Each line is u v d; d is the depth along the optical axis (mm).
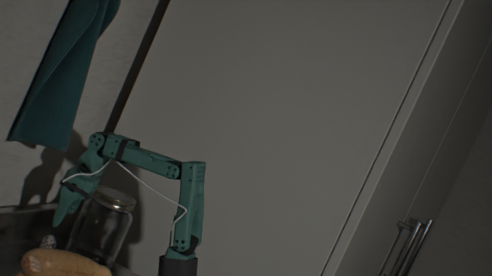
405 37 1828
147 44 2064
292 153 1898
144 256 1999
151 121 1996
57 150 1951
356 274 2020
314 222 1883
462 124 2248
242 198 1931
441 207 2466
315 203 1882
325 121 1877
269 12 1916
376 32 1846
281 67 1907
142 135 2003
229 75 1942
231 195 1938
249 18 1929
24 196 1924
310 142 1886
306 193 1888
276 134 1909
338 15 1870
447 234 2529
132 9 1957
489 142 2497
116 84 2030
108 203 1870
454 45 1878
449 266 2527
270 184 1912
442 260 2533
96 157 1788
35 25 1718
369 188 1850
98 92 1985
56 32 1765
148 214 1997
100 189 1891
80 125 1982
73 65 1767
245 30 1932
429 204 2327
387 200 1967
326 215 1875
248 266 1926
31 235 1890
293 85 1899
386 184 1905
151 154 1782
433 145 2095
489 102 2398
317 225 1881
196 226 1776
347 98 1863
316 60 1884
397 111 1835
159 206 1989
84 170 1807
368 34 1851
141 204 2002
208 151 1955
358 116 1856
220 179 1946
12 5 1643
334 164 1871
